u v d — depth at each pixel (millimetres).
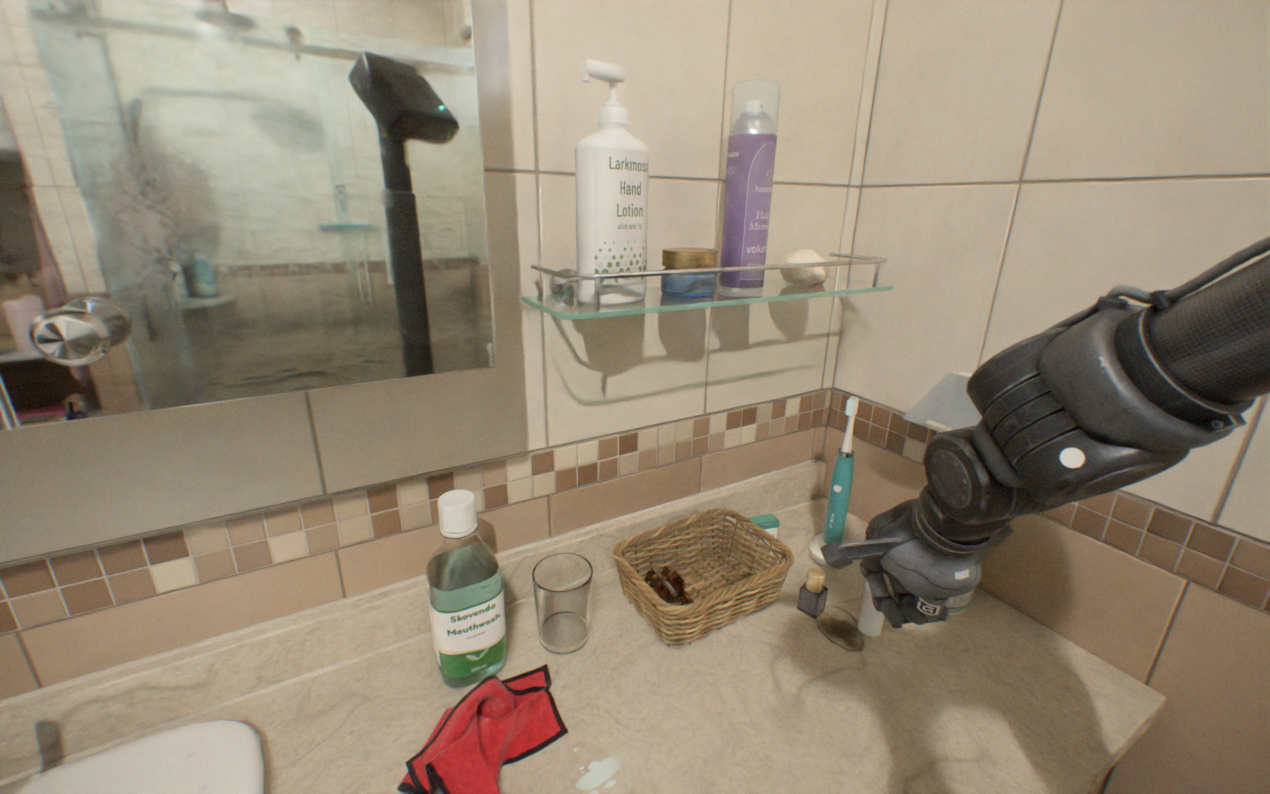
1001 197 666
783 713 563
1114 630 627
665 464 803
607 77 501
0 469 439
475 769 476
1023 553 703
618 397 721
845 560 497
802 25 698
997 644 656
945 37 696
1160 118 533
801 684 597
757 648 645
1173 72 521
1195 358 254
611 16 577
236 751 493
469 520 550
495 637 583
